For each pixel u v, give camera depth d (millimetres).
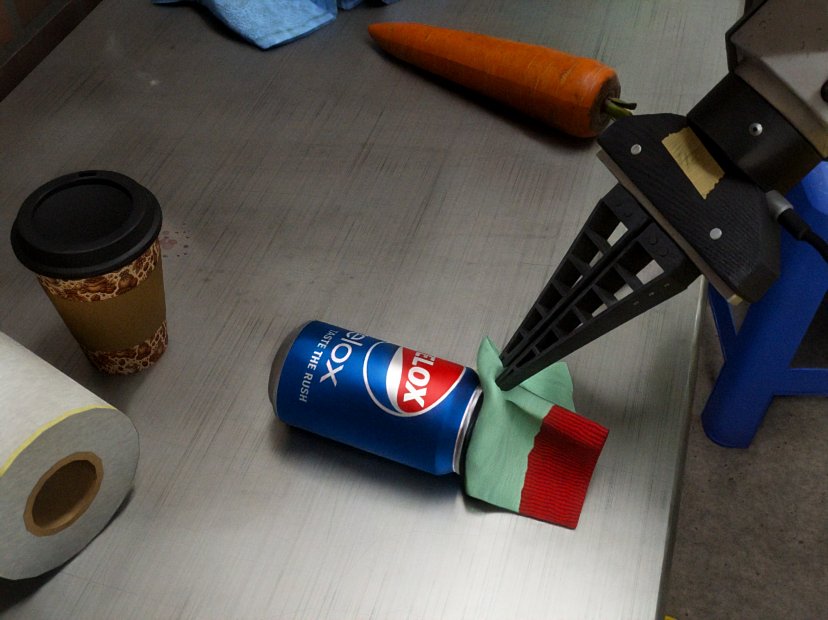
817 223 1282
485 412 535
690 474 1516
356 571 528
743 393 1479
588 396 608
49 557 515
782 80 440
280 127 801
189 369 625
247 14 878
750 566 1408
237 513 552
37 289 675
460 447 528
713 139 465
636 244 500
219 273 685
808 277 1330
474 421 547
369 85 841
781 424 1580
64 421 478
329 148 781
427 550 536
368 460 577
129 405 605
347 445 584
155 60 869
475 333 645
